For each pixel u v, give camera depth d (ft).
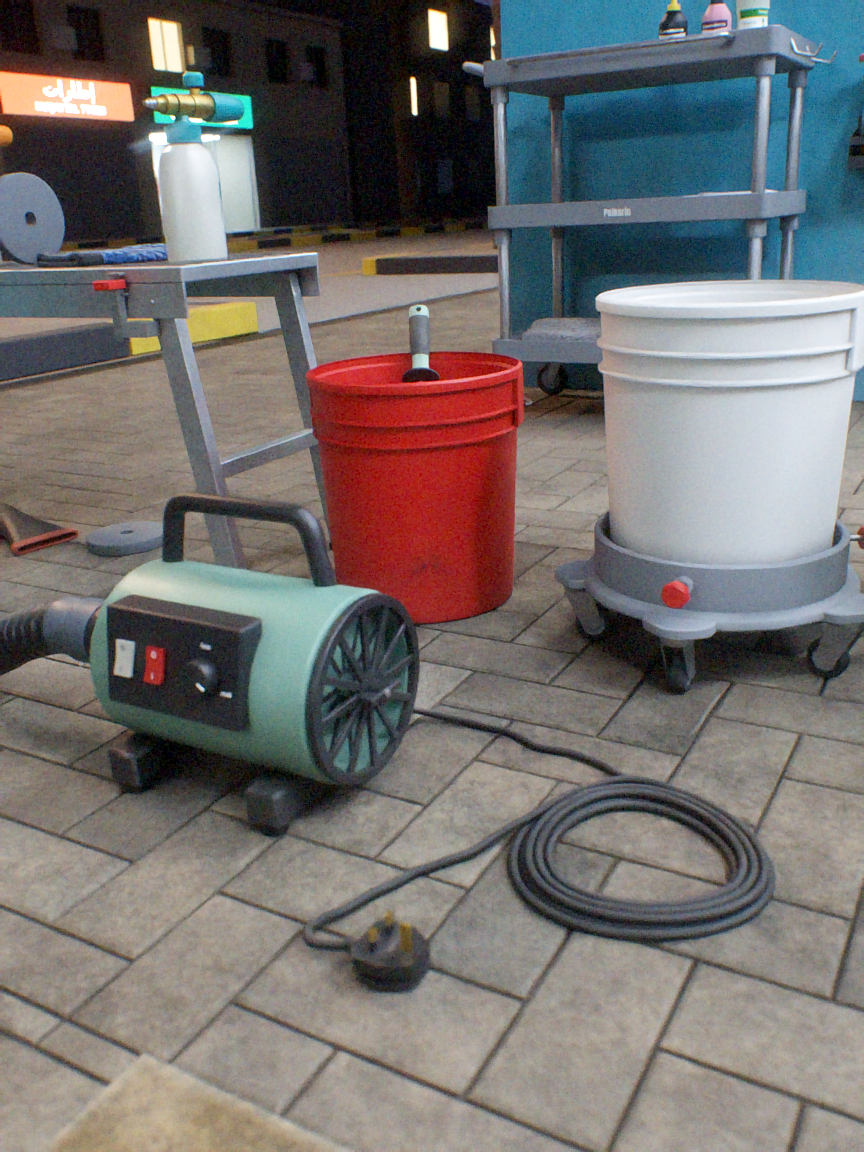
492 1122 2.195
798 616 3.871
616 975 2.592
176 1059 2.406
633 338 3.812
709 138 9.325
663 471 3.884
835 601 3.974
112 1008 2.567
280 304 5.633
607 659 4.373
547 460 7.789
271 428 9.494
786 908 2.799
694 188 9.519
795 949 2.647
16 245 5.647
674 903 2.761
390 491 4.608
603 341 4.065
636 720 3.848
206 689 3.068
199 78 4.880
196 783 3.574
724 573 3.850
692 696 4.013
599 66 7.980
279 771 3.296
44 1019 2.545
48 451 8.995
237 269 4.990
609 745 3.681
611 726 3.813
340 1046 2.433
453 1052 2.382
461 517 4.680
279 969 2.672
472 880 2.997
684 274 9.799
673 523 3.928
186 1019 2.520
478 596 4.865
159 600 3.318
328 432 4.705
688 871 2.981
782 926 2.732
